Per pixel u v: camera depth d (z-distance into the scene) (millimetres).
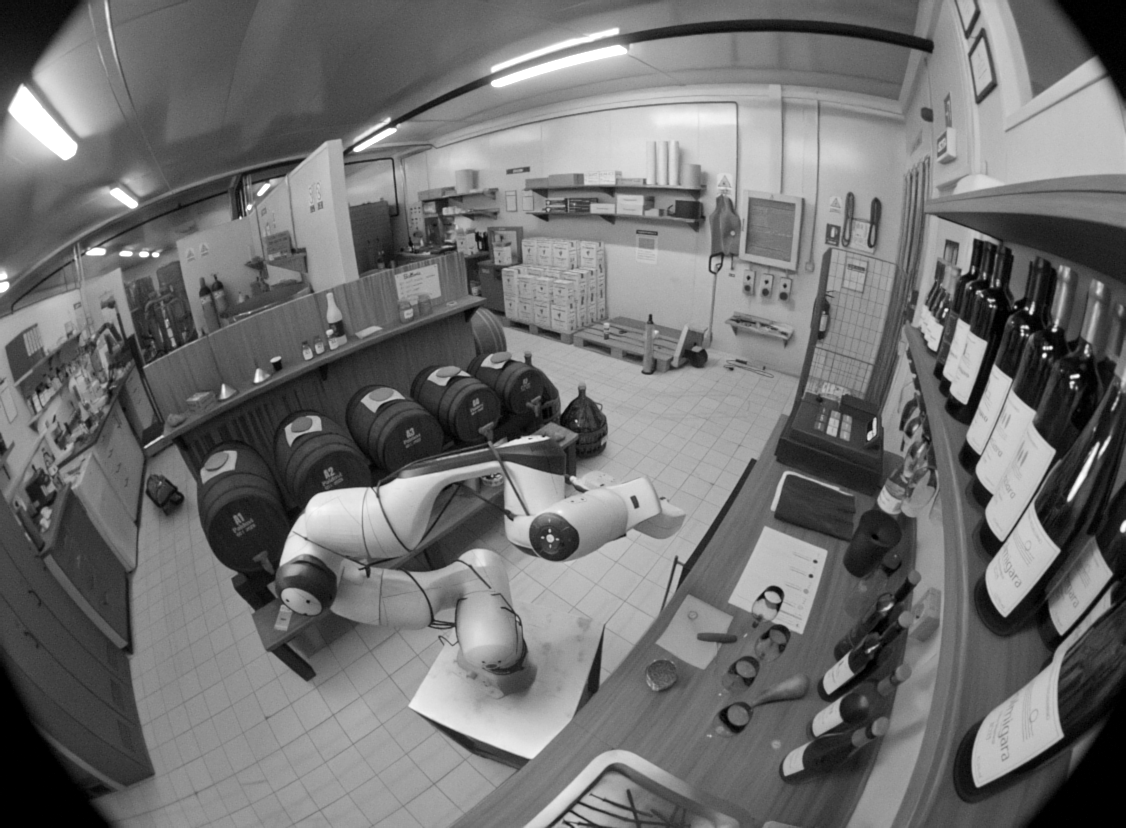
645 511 580
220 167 3152
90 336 2317
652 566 1960
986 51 261
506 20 1674
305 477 1352
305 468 1357
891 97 1874
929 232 1373
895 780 242
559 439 2339
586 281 4579
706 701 609
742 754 488
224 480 1159
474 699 753
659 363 3926
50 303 1222
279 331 1659
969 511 278
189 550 1782
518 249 5201
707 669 675
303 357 1771
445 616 1704
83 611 641
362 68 1992
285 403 1786
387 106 3225
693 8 1434
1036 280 202
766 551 939
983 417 305
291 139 3335
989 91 359
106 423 1739
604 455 2826
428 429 1815
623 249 4620
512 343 4767
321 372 1881
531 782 480
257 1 661
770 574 872
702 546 1041
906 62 1176
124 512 1621
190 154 2136
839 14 1012
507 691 762
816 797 351
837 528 948
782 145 2888
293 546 489
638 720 592
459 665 812
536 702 753
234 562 1131
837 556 879
